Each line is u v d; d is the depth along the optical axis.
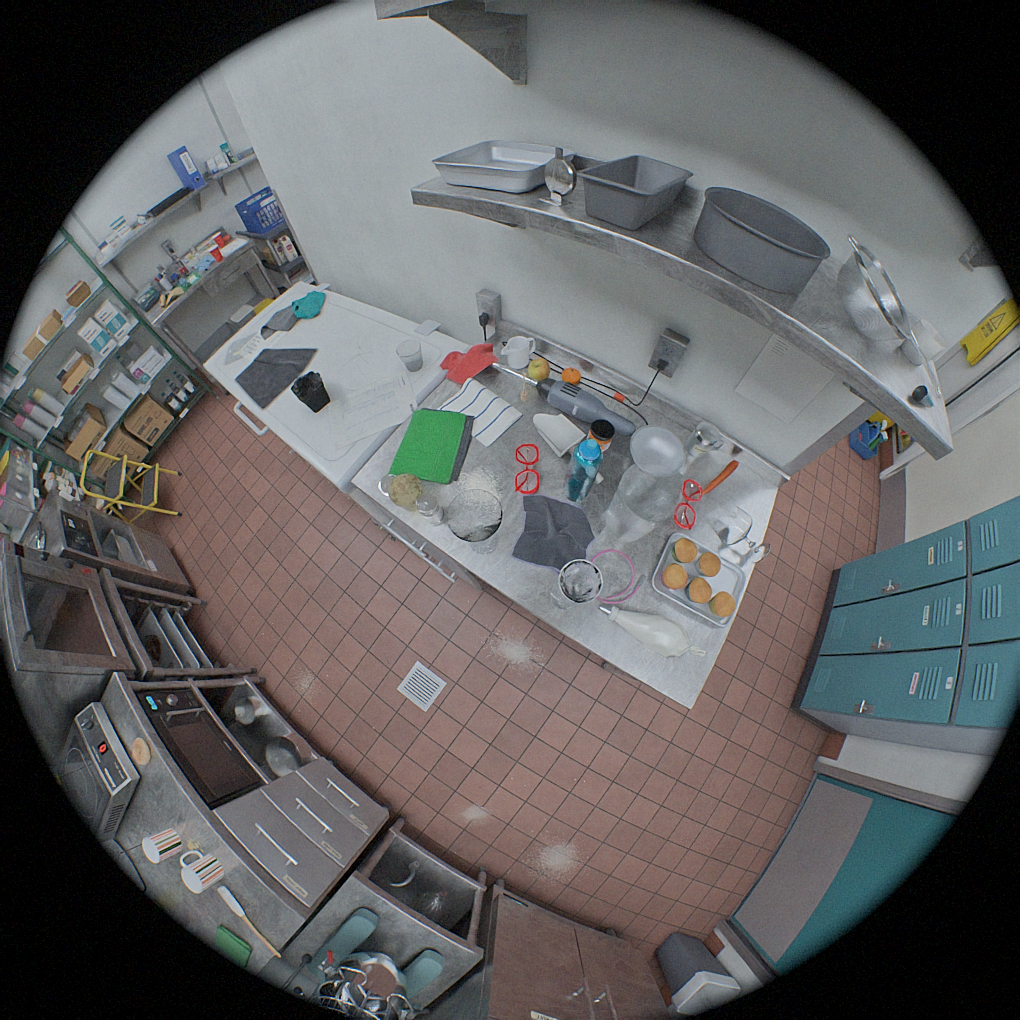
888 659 0.930
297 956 0.514
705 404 0.860
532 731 1.416
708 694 1.451
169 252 1.428
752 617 1.587
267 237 1.776
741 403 0.777
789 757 1.280
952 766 0.539
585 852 1.171
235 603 1.610
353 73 0.437
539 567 0.808
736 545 0.821
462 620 1.613
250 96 0.529
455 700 1.469
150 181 0.996
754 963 0.581
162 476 1.940
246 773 0.817
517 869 1.140
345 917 0.625
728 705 1.423
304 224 1.091
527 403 0.985
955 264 0.223
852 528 1.764
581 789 1.302
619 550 0.821
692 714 1.418
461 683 1.500
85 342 1.216
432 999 0.489
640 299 0.722
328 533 1.776
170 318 1.750
